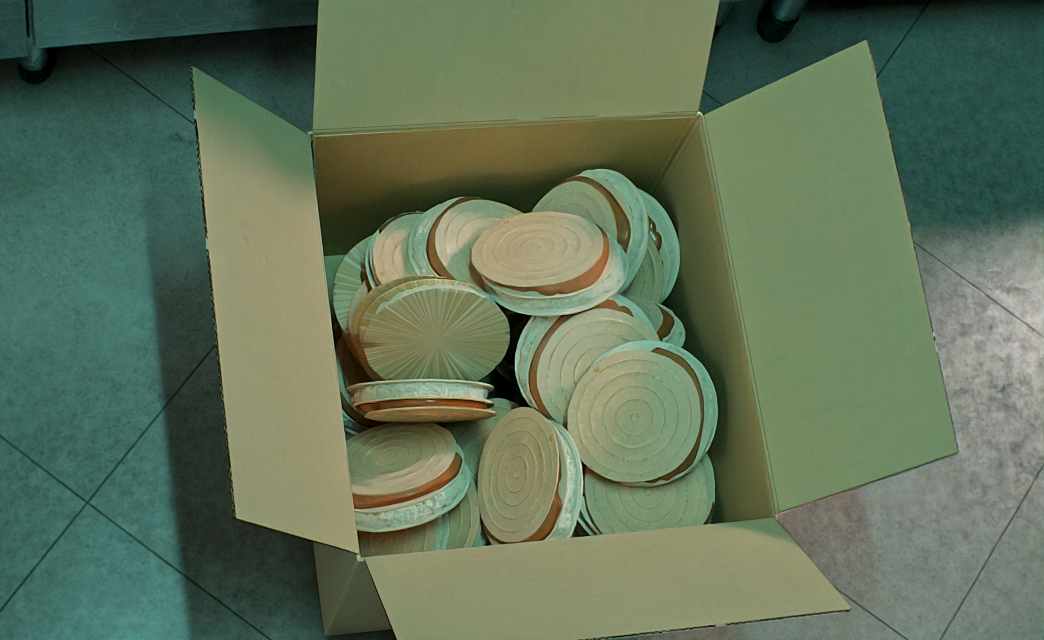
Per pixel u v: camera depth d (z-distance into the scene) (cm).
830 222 188.6
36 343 211.1
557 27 189.6
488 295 195.0
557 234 199.1
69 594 202.6
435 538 197.0
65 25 200.8
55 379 210.1
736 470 196.9
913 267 182.2
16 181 216.9
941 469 225.7
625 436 193.0
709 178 199.0
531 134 199.0
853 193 187.5
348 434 213.8
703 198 201.0
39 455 207.0
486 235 200.3
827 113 190.8
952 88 243.6
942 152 240.1
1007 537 224.3
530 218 201.8
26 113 219.9
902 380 181.0
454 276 199.0
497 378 218.8
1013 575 222.8
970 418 228.5
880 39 244.0
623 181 204.9
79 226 216.5
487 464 197.1
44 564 203.2
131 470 208.3
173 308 215.3
